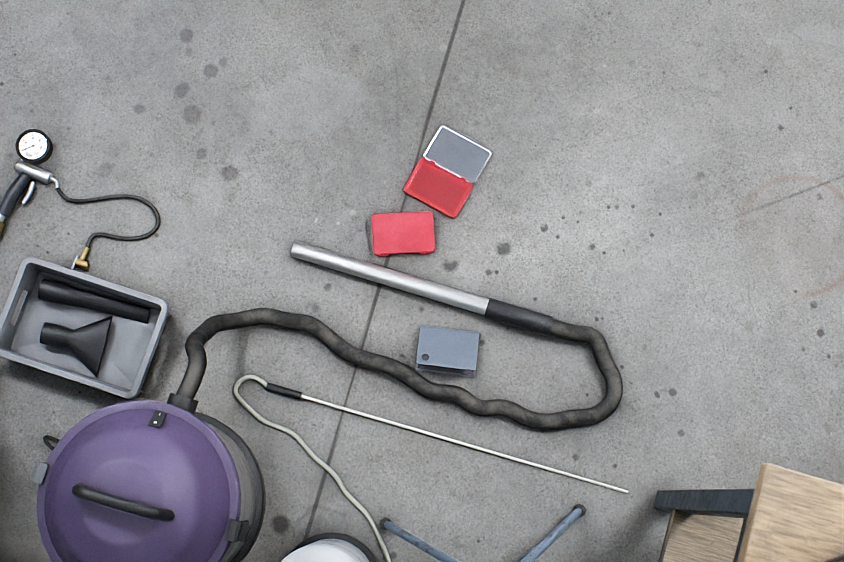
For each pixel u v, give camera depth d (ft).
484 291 8.200
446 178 8.286
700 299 8.195
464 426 8.056
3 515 7.957
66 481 6.473
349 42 8.475
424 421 8.061
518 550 7.930
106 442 6.504
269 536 7.940
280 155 8.345
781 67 8.455
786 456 8.031
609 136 8.373
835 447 8.041
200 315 8.169
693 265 8.232
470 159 8.335
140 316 8.115
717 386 8.103
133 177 8.318
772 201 8.304
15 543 7.928
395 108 8.401
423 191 8.270
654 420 8.066
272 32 8.485
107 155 8.342
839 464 8.023
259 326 8.158
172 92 8.414
